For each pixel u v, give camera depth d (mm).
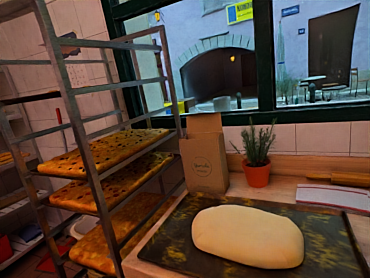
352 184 897
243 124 1128
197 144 970
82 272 1170
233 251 639
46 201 1002
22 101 805
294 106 1033
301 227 734
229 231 699
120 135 1267
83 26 1408
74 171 811
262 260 601
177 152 1380
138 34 1161
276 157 1074
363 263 581
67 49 1533
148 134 1162
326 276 570
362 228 703
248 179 1017
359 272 578
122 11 1252
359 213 755
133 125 1478
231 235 683
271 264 595
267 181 1006
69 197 937
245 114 1107
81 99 1629
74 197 937
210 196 982
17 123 2142
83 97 1613
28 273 1991
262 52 994
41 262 2052
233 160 1184
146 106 1311
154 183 1559
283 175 1081
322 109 952
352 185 902
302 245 633
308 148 1025
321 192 867
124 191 917
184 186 1440
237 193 989
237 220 744
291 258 592
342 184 917
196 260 673
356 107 898
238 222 736
